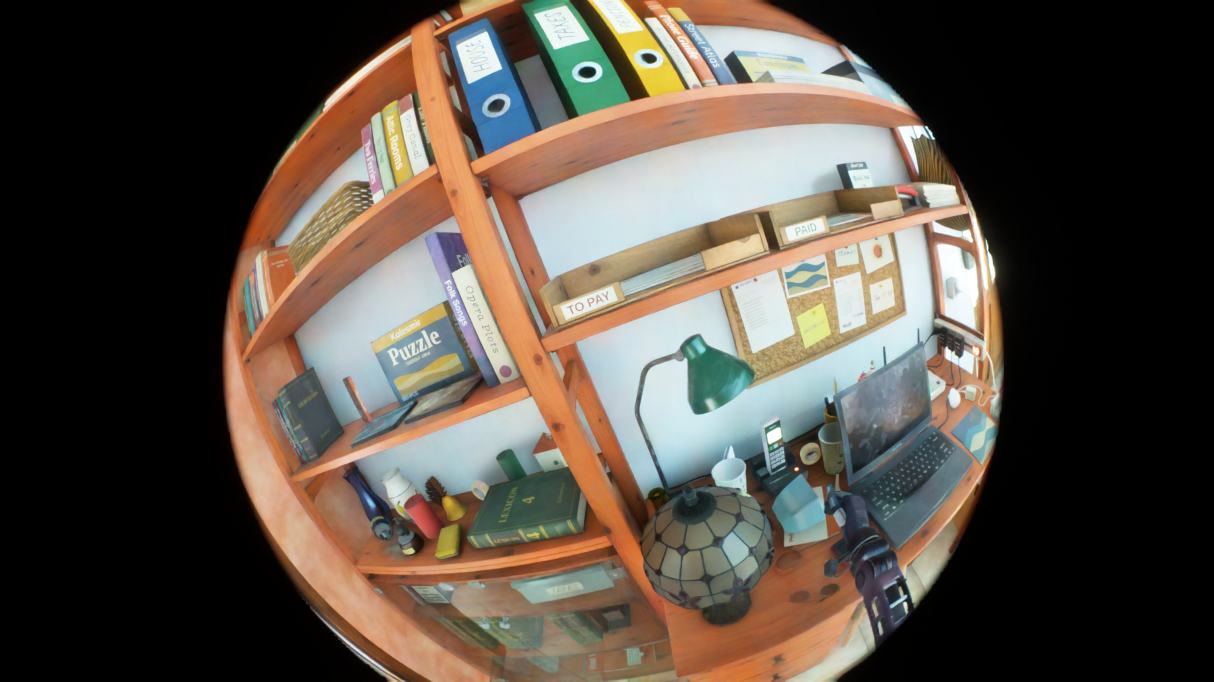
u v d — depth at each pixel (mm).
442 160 399
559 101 639
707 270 485
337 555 675
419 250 728
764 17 433
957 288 735
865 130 642
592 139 463
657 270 621
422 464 904
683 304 797
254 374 569
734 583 370
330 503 766
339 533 740
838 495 487
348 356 795
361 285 740
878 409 615
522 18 379
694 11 454
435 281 754
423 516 720
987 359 1033
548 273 764
